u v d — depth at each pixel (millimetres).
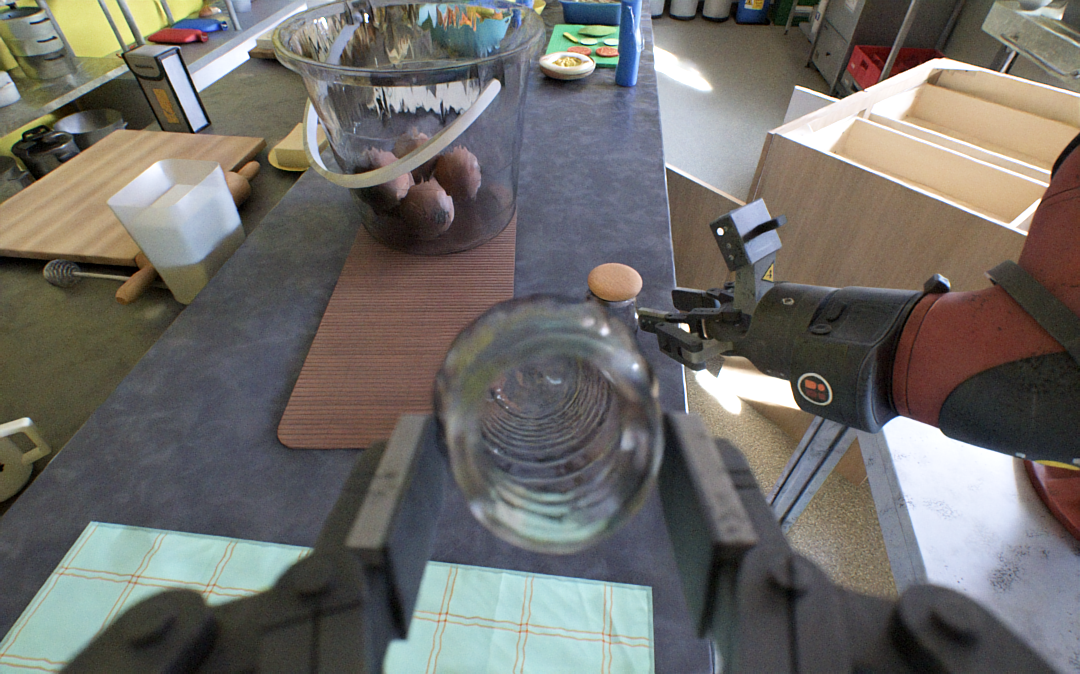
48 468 512
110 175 1047
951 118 1742
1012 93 1636
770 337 393
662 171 936
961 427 303
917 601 69
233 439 537
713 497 88
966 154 1452
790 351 382
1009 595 443
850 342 326
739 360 1781
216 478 506
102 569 445
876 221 1236
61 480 503
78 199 984
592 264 746
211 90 1431
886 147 1530
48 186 1015
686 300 526
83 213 951
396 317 660
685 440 102
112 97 2901
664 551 461
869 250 1278
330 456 524
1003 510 497
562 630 416
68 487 498
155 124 1280
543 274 729
